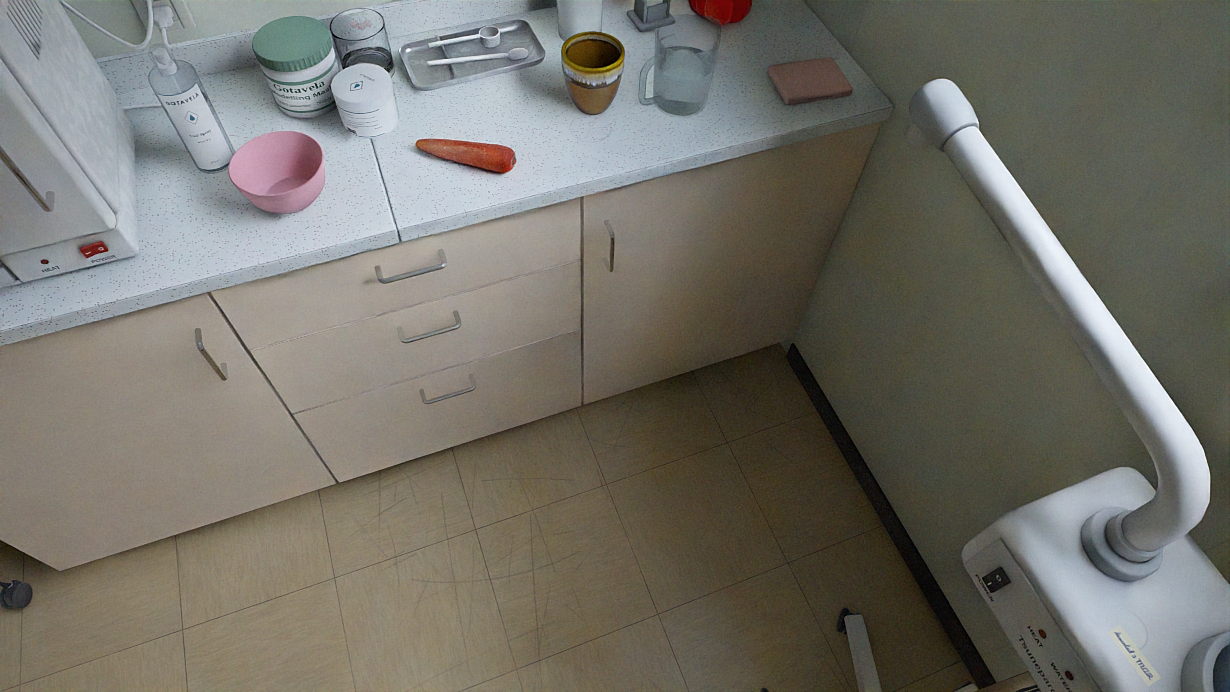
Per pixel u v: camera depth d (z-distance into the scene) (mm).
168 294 1017
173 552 1606
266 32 1141
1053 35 944
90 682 1460
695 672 1512
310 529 1645
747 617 1575
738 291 1586
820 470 1764
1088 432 1072
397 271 1162
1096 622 686
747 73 1298
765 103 1256
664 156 1178
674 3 1403
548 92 1252
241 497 1520
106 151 997
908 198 1305
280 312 1140
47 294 996
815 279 1666
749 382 1888
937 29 1128
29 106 808
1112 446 1038
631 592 1595
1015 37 999
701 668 1517
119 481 1328
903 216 1332
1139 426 643
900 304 1415
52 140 844
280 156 1109
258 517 1655
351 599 1567
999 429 1250
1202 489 619
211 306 1079
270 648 1508
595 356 1585
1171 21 802
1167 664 667
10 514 1289
